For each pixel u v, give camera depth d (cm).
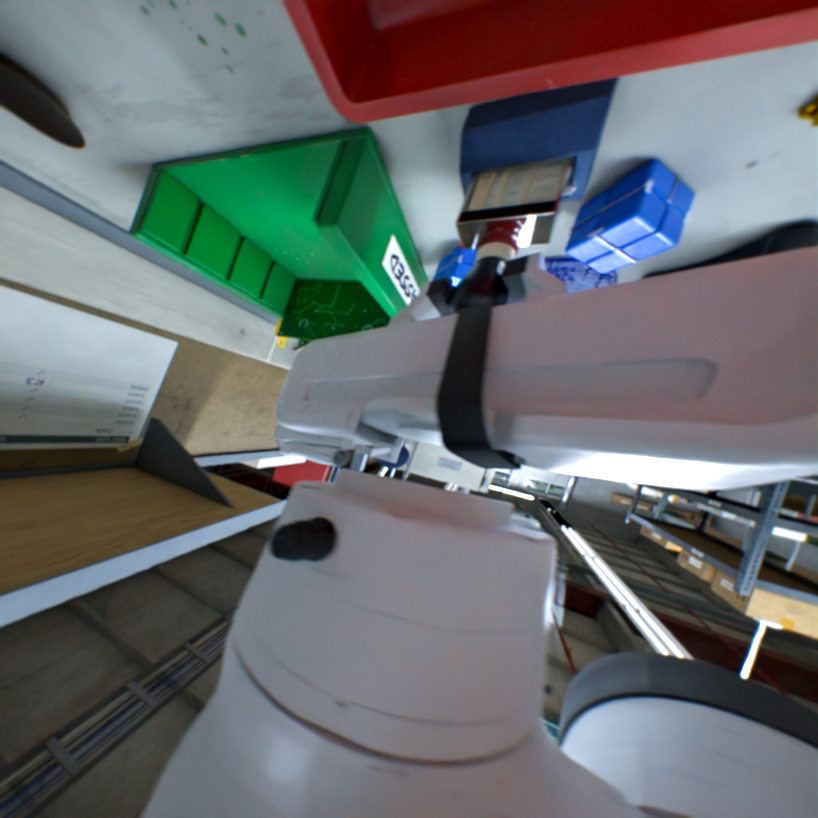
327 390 13.7
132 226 21.0
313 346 16.1
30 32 13.8
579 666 273.6
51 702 163.1
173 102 15.9
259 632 5.9
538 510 788.8
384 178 17.5
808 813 5.3
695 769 6.1
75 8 12.5
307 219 23.0
